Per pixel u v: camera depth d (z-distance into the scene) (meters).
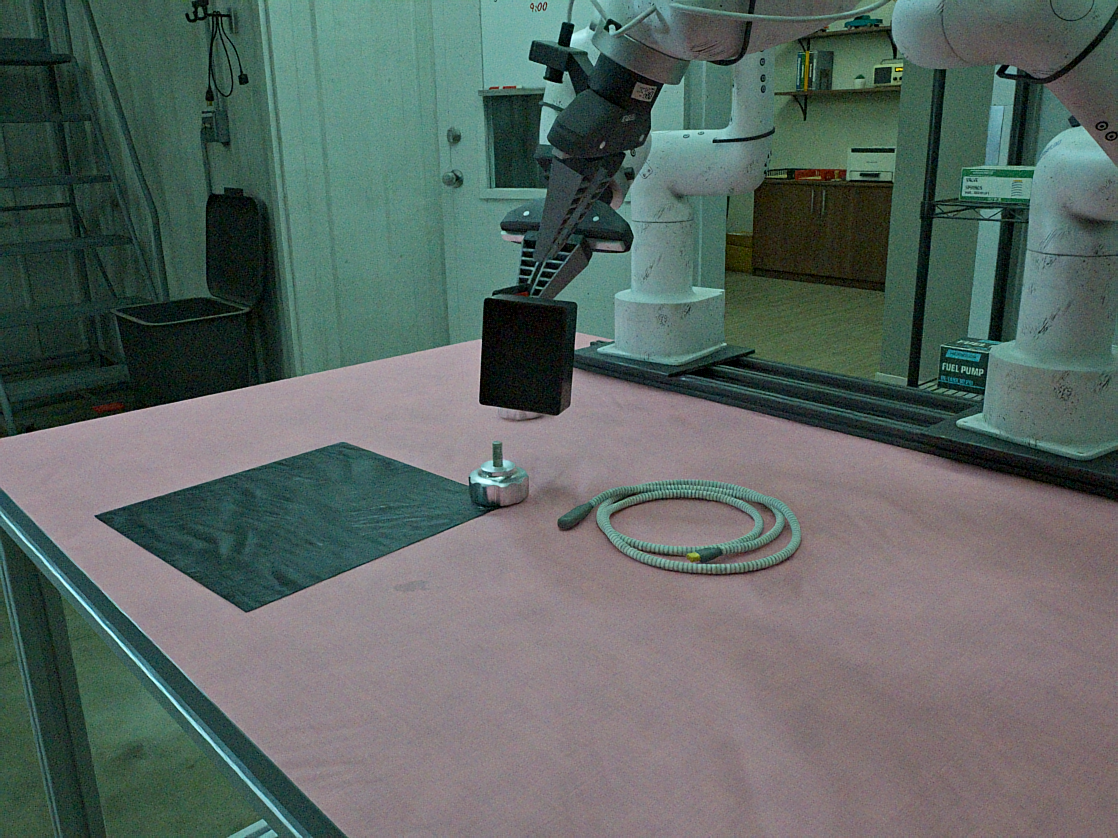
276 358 3.415
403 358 1.372
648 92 0.730
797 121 7.303
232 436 1.039
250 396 1.194
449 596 0.675
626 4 0.693
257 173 3.220
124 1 3.785
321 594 0.682
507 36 3.176
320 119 3.142
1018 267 2.391
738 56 0.671
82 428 1.080
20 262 4.626
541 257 0.815
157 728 1.957
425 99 3.400
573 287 3.306
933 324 3.939
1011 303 2.415
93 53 4.160
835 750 0.501
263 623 0.644
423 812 0.462
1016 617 0.628
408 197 3.431
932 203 2.043
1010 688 0.551
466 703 0.549
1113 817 0.448
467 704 0.548
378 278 3.415
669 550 0.727
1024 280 0.882
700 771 0.487
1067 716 0.524
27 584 1.044
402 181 3.403
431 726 0.529
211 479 0.912
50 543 0.793
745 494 0.824
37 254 4.680
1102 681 0.555
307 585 0.694
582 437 1.009
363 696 0.558
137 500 0.864
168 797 1.753
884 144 6.816
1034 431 0.866
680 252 1.199
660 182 1.171
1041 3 0.651
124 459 0.974
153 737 1.928
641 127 0.784
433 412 1.109
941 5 0.722
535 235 0.948
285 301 3.219
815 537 0.755
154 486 0.898
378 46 3.216
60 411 3.794
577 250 0.920
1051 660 0.578
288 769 0.496
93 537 0.787
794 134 7.346
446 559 0.732
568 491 0.862
